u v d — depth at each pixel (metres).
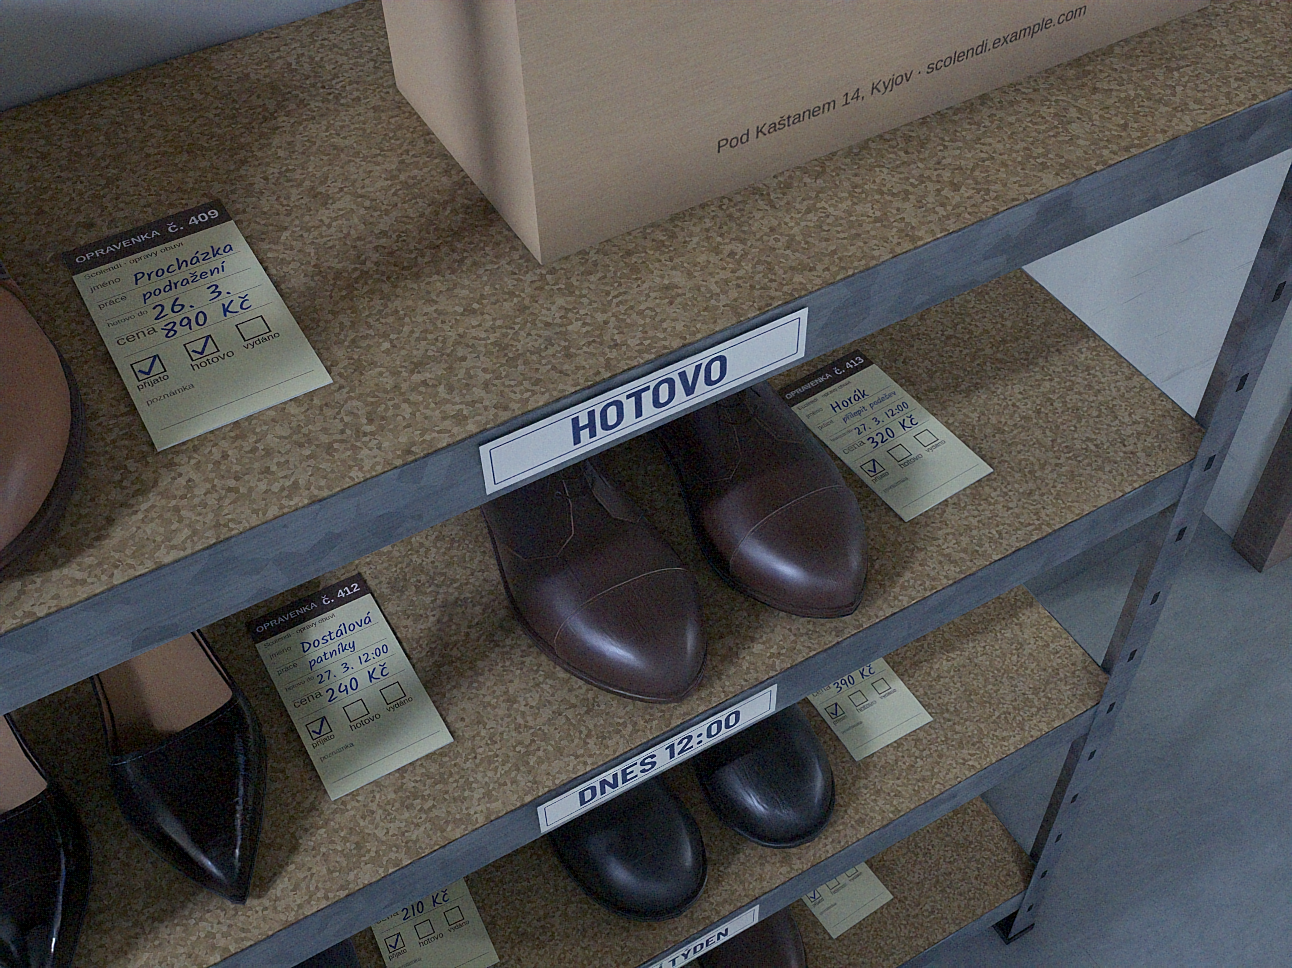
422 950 1.077
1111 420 0.999
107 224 0.684
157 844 0.785
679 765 1.174
